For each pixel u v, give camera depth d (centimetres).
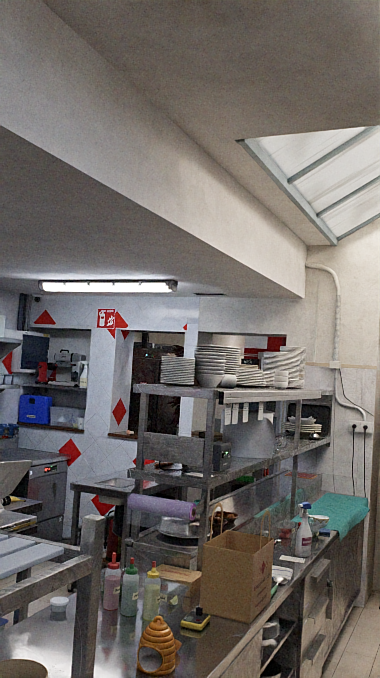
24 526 339.7
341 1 185.2
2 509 357.9
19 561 98.4
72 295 622.1
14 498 401.9
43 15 196.3
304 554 310.3
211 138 300.4
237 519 329.7
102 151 230.7
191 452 268.1
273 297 532.2
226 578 227.7
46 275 490.2
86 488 476.8
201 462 265.9
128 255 378.2
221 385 307.9
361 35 202.6
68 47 208.9
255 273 413.4
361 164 395.5
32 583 89.5
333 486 504.1
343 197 434.6
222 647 202.6
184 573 255.7
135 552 273.9
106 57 228.3
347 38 204.9
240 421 343.6
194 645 202.7
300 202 399.3
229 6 191.5
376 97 245.8
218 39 210.8
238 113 269.5
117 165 240.8
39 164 214.7
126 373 620.7
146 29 207.6
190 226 305.8
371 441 494.2
